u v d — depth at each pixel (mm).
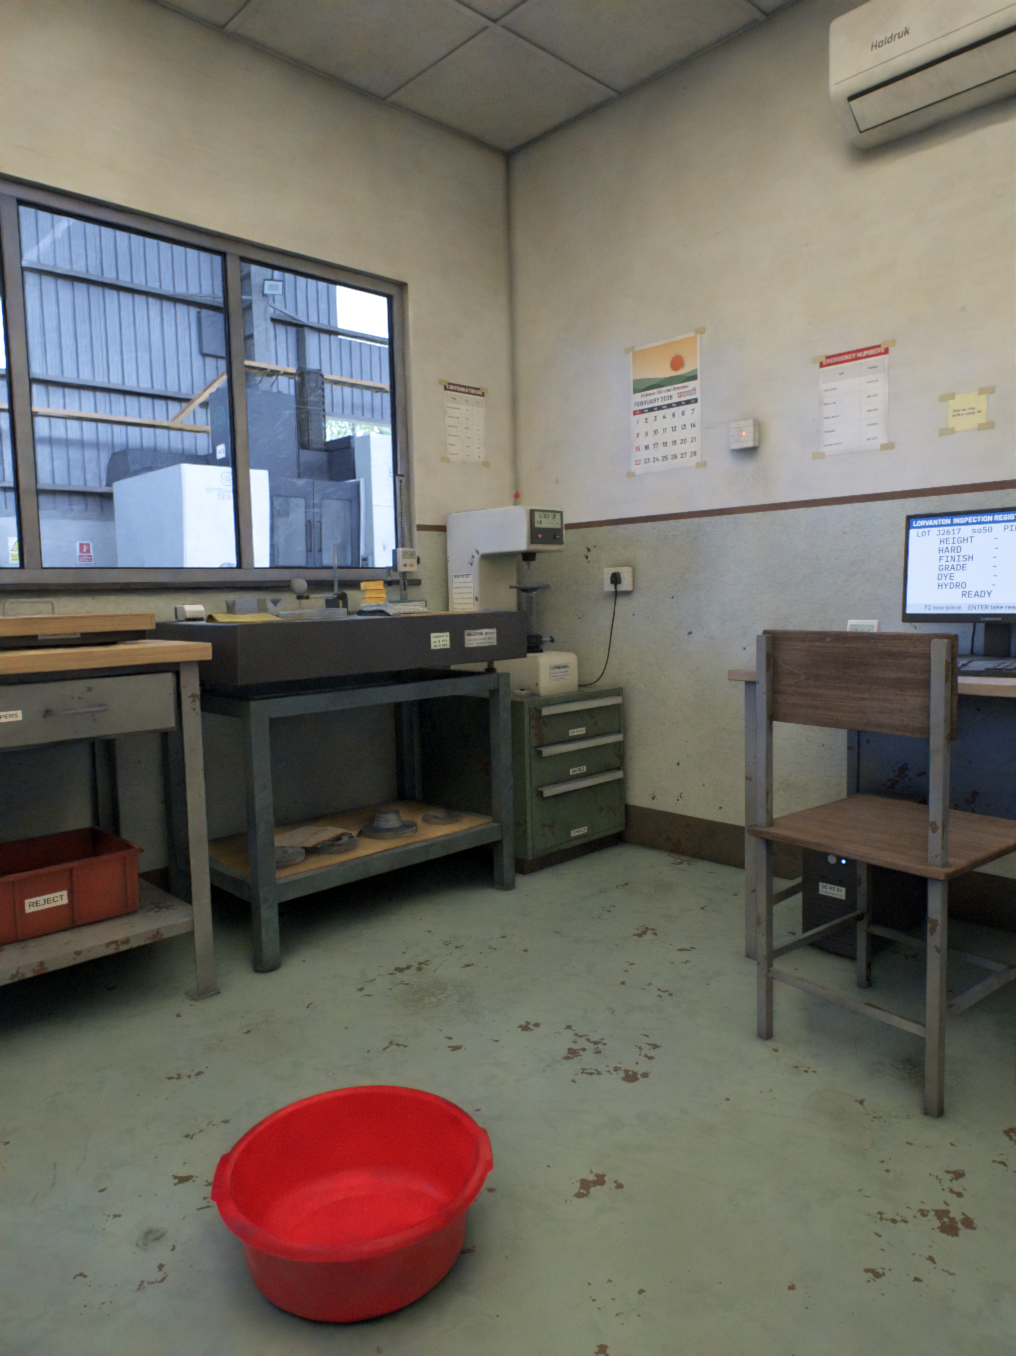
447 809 3101
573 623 3543
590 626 3480
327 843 2613
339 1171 1483
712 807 3138
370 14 2712
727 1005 2071
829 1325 1171
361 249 3150
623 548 3335
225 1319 1206
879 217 2575
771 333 2843
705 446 3048
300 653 2310
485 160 3526
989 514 2270
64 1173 1524
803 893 2381
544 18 2750
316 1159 1470
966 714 2435
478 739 3159
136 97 2601
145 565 9989
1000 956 2302
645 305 3181
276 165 2913
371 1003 2128
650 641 3277
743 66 2843
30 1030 2038
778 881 2928
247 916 2733
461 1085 1764
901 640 1633
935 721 1567
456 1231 1257
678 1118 1636
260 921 2306
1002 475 2395
